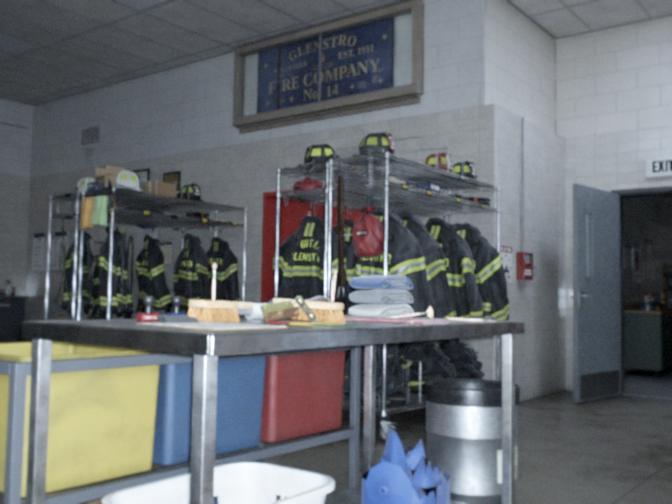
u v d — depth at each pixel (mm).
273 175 8294
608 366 7319
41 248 11186
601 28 7858
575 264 6940
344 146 7689
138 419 2244
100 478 2137
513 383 2658
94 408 2119
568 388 7870
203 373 1473
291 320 2284
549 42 8056
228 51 8821
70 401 2057
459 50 6910
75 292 7272
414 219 5408
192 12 7619
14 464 1883
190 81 9287
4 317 10431
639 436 5261
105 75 9893
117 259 7151
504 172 6764
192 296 7717
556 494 3651
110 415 2163
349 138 7654
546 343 7478
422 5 7146
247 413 2623
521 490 3715
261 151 8435
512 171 6908
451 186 6416
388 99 7279
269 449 2649
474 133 6757
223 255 8131
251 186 8500
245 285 8461
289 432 2807
